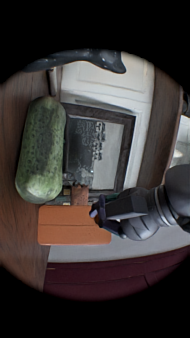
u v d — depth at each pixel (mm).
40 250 223
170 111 311
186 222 65
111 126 398
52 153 125
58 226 216
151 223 95
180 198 65
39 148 116
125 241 683
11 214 114
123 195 124
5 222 102
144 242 713
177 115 287
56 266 652
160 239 729
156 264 693
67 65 331
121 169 457
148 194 102
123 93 382
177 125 295
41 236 207
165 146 338
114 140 418
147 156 433
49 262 670
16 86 100
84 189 298
